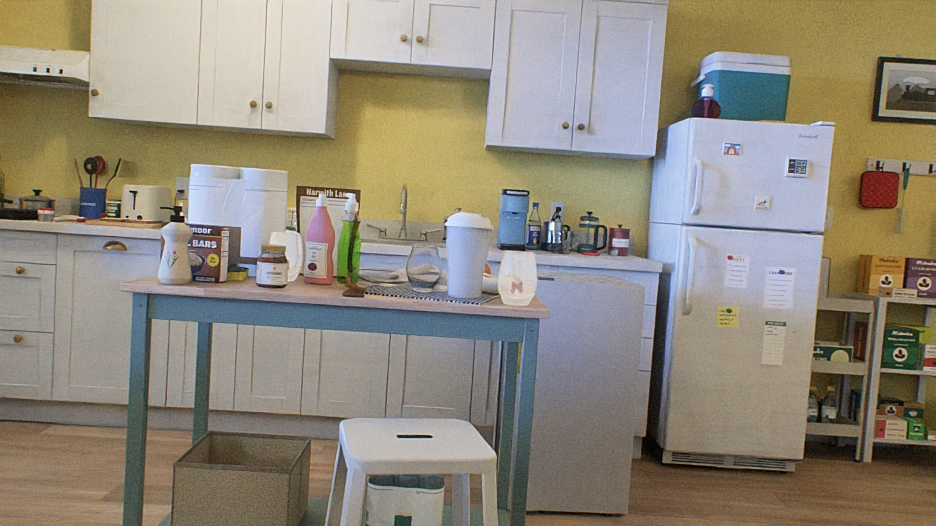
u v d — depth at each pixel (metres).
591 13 3.808
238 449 2.243
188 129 4.146
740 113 3.774
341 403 3.662
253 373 3.659
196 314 1.829
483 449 1.513
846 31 4.143
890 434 3.977
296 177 4.168
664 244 3.815
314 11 3.803
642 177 4.184
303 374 3.651
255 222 2.105
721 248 3.526
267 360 3.655
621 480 2.988
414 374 3.664
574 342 2.936
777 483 3.539
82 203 4.010
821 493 3.447
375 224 4.169
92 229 3.559
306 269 2.043
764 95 3.773
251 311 1.830
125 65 3.812
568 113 3.839
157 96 3.823
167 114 3.822
